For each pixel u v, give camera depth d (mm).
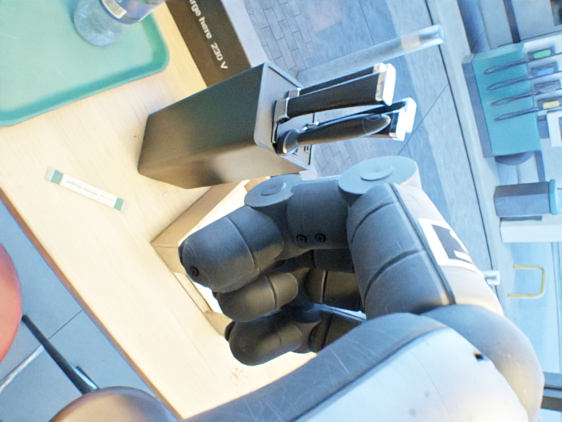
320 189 117
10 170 381
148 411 792
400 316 59
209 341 566
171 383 511
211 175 464
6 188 377
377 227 88
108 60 467
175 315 525
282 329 180
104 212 459
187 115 437
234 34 506
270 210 121
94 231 448
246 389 614
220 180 483
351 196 108
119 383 1482
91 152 450
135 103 498
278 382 55
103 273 453
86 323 1406
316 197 116
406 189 100
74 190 430
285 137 364
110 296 457
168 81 539
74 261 427
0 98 371
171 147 444
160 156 458
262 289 165
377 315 71
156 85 523
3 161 376
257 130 350
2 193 383
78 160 438
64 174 422
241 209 124
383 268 77
